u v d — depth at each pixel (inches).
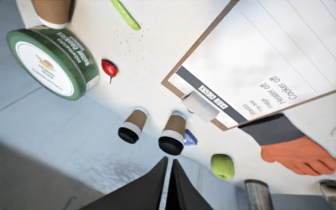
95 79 13.56
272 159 13.22
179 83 10.85
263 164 14.96
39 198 11.14
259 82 8.53
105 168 14.66
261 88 8.76
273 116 9.71
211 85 9.93
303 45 6.53
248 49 7.46
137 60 10.94
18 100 14.28
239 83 9.05
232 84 9.28
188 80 10.34
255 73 8.23
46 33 9.93
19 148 12.24
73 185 12.61
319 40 6.21
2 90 14.09
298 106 8.93
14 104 13.91
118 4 8.19
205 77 9.64
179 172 2.06
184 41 8.56
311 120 9.30
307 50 6.61
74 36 11.25
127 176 15.28
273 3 5.89
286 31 6.39
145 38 9.35
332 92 7.53
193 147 17.82
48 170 12.36
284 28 6.34
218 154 16.50
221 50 7.99
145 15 8.29
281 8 5.91
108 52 11.43
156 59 10.24
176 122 12.24
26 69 12.66
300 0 5.56
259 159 14.57
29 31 9.40
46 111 14.98
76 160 13.80
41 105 15.08
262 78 8.30
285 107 9.14
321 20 5.75
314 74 7.20
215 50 8.11
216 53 8.21
